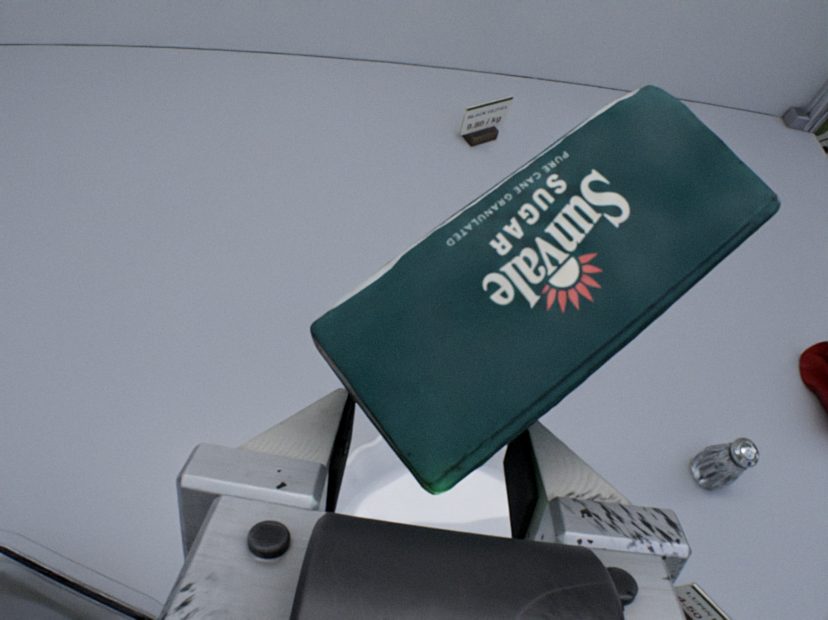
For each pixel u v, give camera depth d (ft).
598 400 1.963
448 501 1.696
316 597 0.191
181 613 0.225
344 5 2.475
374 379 0.334
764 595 1.683
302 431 0.396
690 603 1.538
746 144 2.855
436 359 0.335
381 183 2.330
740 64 2.757
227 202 2.175
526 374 0.329
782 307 2.310
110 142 2.253
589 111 2.775
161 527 1.561
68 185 2.116
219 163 2.270
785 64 2.745
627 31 2.610
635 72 2.817
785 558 1.754
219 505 0.281
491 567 0.211
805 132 3.021
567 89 2.842
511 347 0.333
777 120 3.029
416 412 0.329
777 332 2.236
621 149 0.361
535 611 0.195
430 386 0.332
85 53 2.517
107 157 2.211
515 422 0.325
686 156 0.361
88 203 2.085
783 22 2.532
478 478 1.745
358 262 2.116
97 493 1.579
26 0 2.313
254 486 0.320
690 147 0.363
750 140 2.880
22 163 2.141
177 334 1.870
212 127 2.367
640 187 0.354
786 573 1.727
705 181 0.355
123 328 1.852
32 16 2.385
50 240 1.981
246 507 0.283
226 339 1.886
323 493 0.336
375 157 2.401
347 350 0.338
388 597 0.194
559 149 0.365
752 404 2.042
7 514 1.505
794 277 2.412
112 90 2.409
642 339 2.120
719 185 0.354
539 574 0.210
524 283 0.342
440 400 0.329
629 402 1.976
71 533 1.511
